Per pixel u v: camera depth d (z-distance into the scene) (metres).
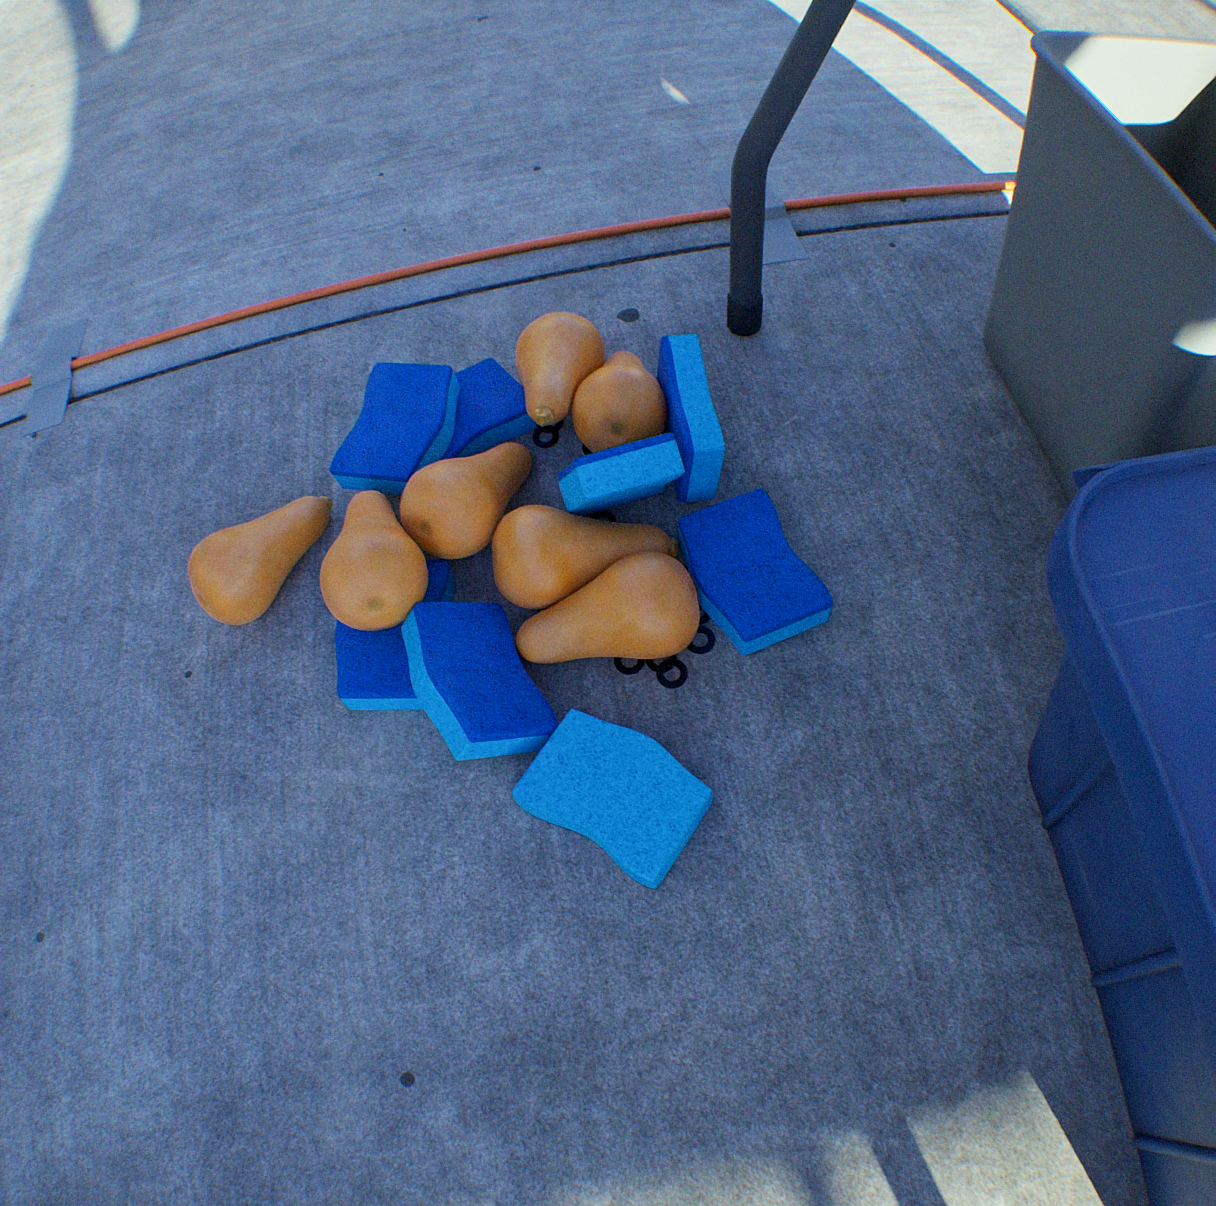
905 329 0.701
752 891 0.510
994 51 0.920
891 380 0.677
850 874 0.509
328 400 0.723
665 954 0.498
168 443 0.723
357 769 0.569
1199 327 0.408
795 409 0.671
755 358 0.698
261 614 0.613
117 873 0.548
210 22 1.172
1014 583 0.585
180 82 1.072
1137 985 0.389
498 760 0.563
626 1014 0.484
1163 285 0.422
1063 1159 0.416
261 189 0.893
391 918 0.522
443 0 1.087
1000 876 0.497
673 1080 0.465
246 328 0.784
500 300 0.758
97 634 0.639
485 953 0.508
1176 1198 0.351
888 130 0.841
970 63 0.906
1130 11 0.984
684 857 0.524
